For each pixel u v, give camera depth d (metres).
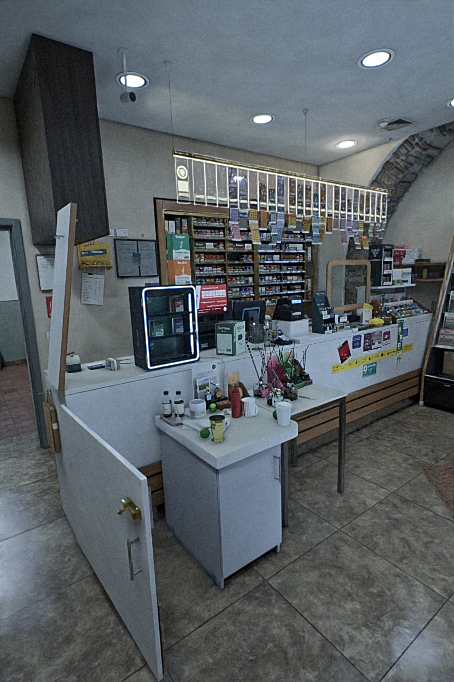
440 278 4.519
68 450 1.931
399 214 4.947
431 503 2.508
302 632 1.646
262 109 3.383
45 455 3.395
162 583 1.933
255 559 2.051
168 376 2.295
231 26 2.246
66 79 2.381
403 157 4.414
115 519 1.473
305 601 1.798
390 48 2.533
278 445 1.970
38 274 3.299
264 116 3.529
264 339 2.892
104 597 1.863
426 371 4.198
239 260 4.944
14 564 2.104
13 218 3.147
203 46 2.429
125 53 2.449
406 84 3.033
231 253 4.851
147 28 2.238
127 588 1.479
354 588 1.862
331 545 2.156
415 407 4.237
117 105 3.207
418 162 4.445
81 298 3.555
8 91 2.920
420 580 1.898
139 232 3.819
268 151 4.547
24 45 2.363
